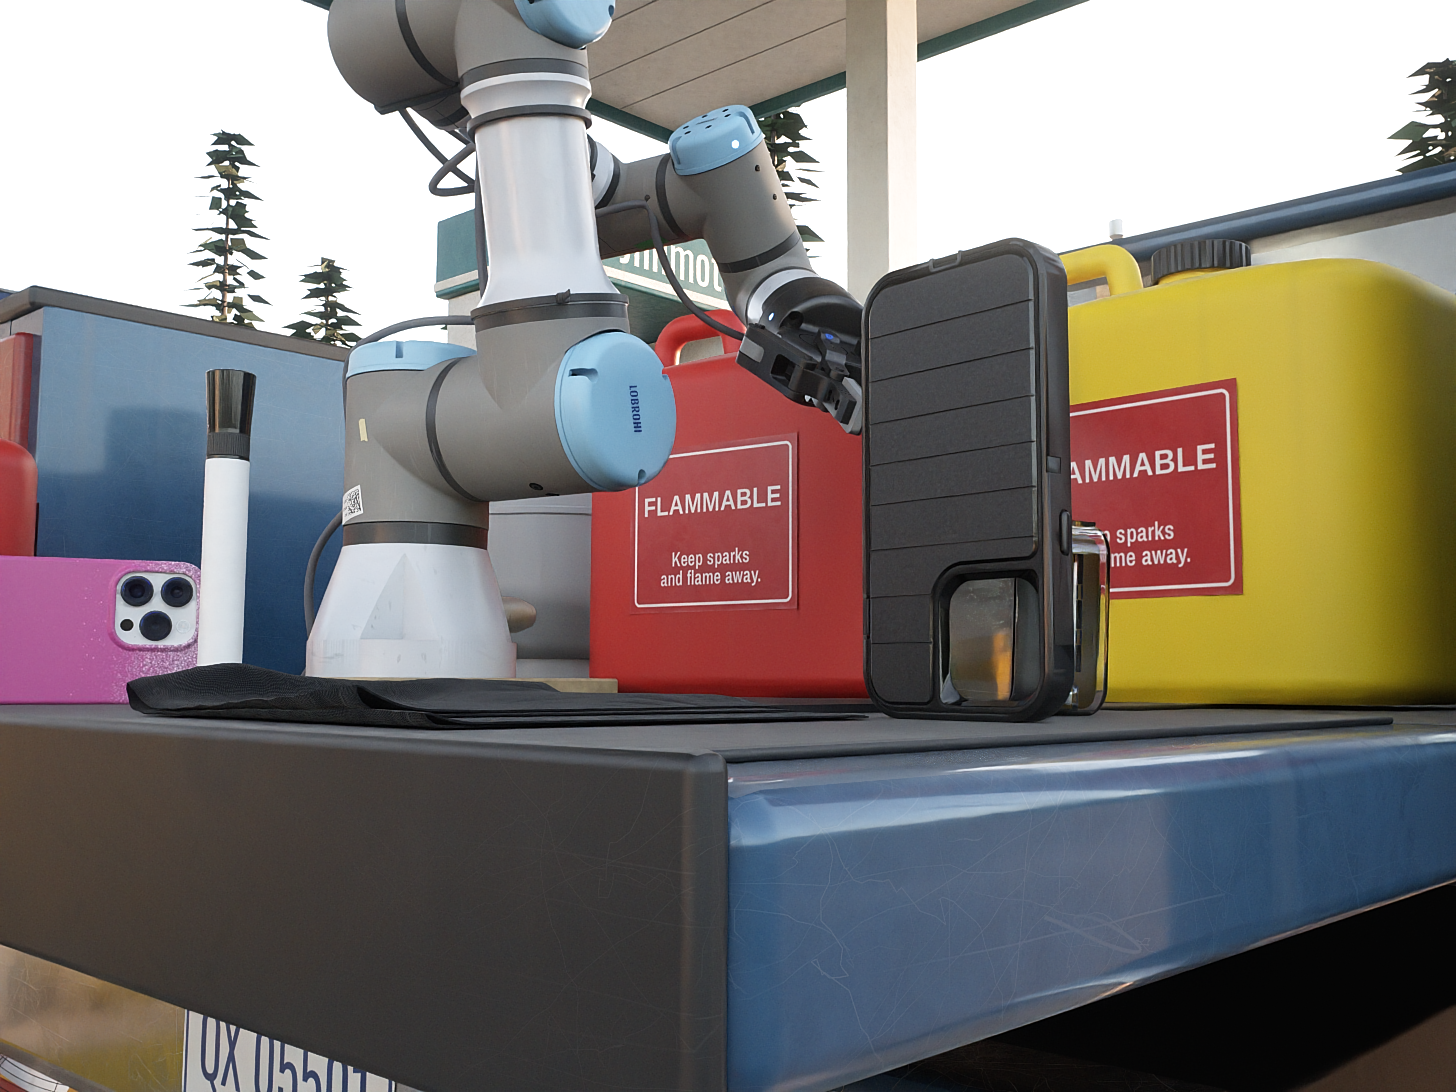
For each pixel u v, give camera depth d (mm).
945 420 509
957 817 287
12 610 706
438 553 841
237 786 335
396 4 809
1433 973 1782
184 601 738
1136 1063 1355
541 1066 253
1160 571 953
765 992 242
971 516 497
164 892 356
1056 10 7034
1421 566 885
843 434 1115
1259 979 1741
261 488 1948
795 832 250
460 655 826
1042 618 471
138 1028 1197
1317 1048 1414
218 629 544
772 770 275
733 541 1165
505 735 352
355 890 298
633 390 792
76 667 716
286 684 552
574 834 252
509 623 924
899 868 271
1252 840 391
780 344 810
